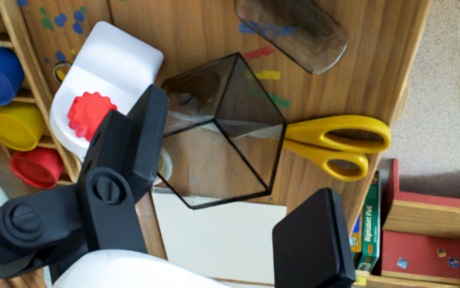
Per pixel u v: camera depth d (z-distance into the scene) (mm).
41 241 101
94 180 116
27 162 506
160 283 89
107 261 86
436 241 1778
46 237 102
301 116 418
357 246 1680
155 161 129
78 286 81
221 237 595
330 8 331
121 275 86
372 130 397
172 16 360
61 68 423
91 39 354
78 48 401
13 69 401
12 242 96
